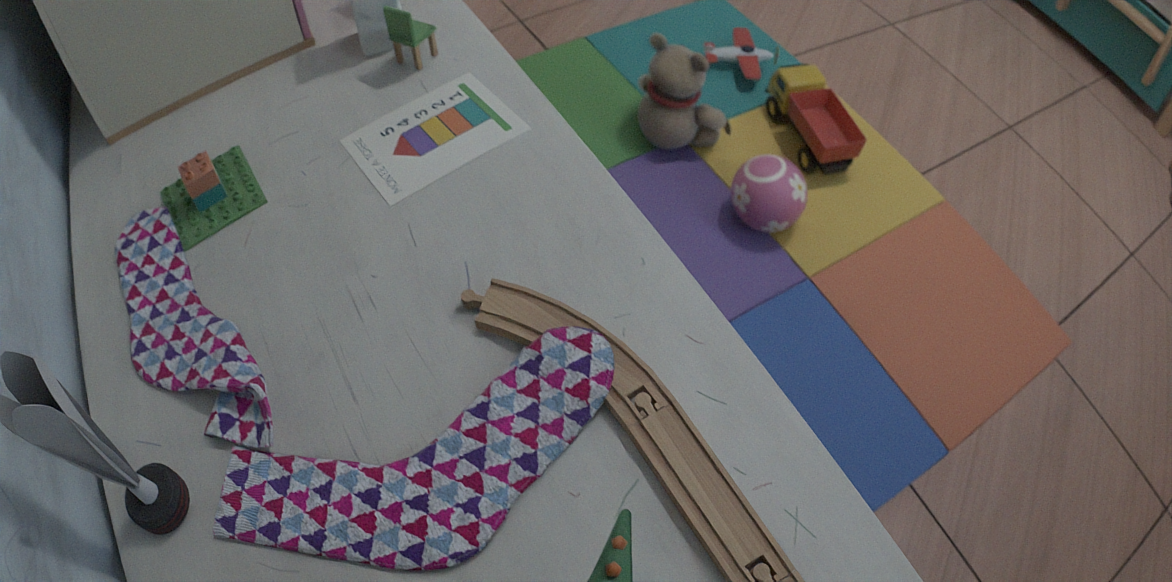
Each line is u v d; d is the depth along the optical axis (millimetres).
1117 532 1007
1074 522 1025
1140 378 1171
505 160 652
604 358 519
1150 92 1557
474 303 562
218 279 582
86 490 473
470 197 629
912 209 1381
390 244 601
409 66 730
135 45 619
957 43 1721
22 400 337
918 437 1117
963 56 1689
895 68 1640
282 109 699
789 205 1243
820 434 1124
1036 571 985
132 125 685
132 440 498
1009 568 992
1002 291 1275
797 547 465
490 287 567
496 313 551
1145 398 1147
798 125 1401
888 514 1054
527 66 1599
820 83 1412
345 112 693
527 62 1607
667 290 577
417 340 552
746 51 1554
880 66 1641
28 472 389
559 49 1633
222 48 689
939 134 1515
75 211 632
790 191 1236
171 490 454
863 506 480
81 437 359
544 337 530
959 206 1398
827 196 1394
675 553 465
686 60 1279
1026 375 1175
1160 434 1103
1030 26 1809
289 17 711
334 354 544
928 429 1124
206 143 676
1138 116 1618
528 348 530
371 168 648
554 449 496
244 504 468
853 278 1288
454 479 483
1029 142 1519
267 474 481
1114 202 1427
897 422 1133
